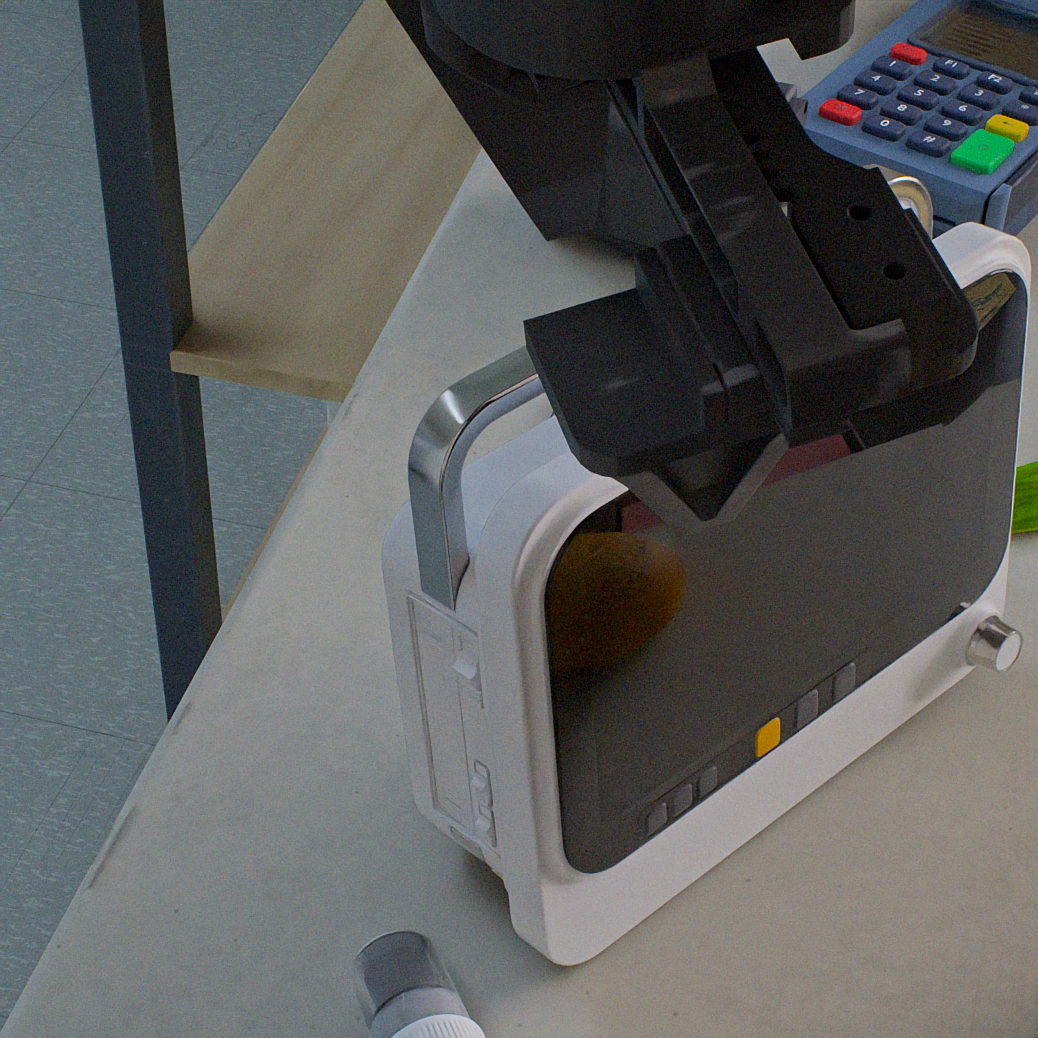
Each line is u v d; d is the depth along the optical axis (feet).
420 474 1.376
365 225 5.129
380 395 2.070
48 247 8.026
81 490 6.964
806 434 0.929
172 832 1.646
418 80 5.664
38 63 9.076
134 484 6.994
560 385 0.981
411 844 1.643
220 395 7.365
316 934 1.576
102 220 8.174
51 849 5.819
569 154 1.328
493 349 2.132
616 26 0.967
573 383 0.981
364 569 1.880
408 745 1.563
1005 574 1.765
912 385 0.980
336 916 1.589
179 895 1.600
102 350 7.544
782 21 0.998
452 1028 1.424
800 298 0.914
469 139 5.442
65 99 8.854
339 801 1.675
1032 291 2.233
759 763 1.611
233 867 1.622
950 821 1.675
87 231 8.114
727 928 1.589
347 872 1.621
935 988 1.553
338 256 5.026
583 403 0.974
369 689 1.768
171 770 1.695
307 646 1.805
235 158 8.537
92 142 8.602
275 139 5.419
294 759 1.707
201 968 1.550
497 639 1.362
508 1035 1.513
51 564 6.690
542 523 1.316
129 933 1.572
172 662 5.410
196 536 5.121
